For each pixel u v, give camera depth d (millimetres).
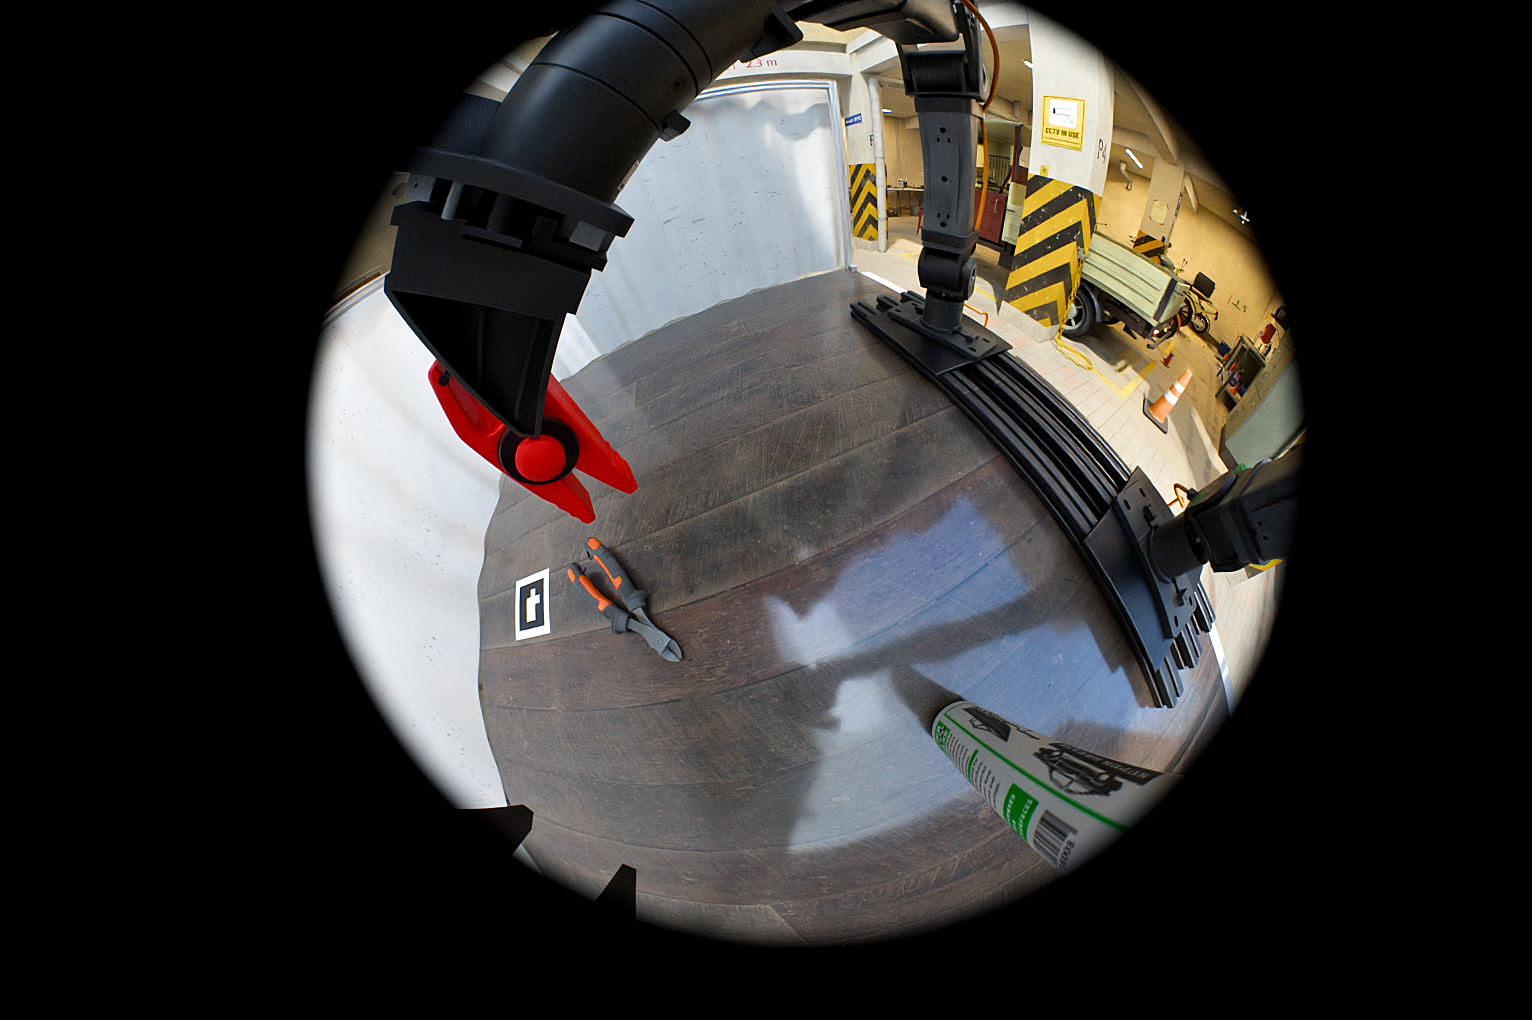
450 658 126
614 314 584
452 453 283
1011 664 168
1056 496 228
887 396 381
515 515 347
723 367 479
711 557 277
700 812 109
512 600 249
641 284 553
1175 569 106
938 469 303
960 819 81
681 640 226
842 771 139
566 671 196
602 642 222
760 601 245
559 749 128
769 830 99
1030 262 1295
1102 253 900
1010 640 182
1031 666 161
